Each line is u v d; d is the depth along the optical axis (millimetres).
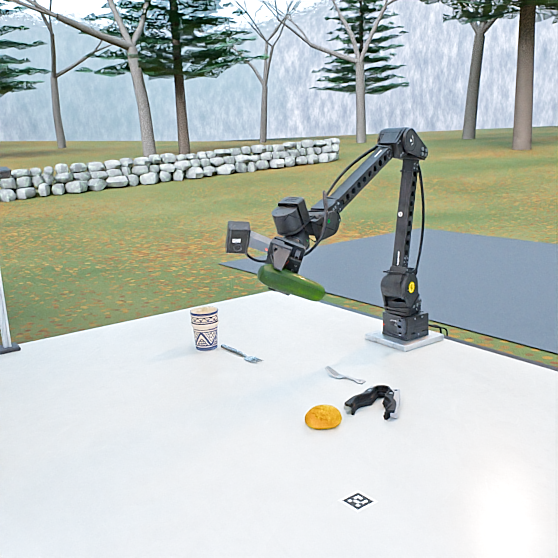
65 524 1032
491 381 1522
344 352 1766
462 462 1165
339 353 1760
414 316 1782
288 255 1292
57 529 1020
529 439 1237
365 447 1236
